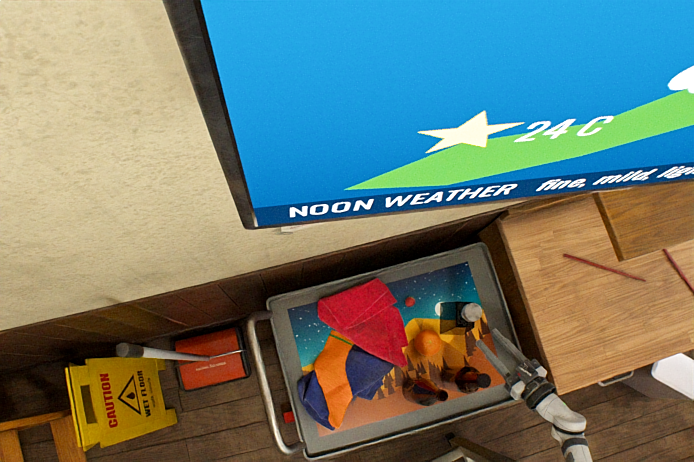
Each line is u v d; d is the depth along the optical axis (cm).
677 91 22.2
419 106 21.5
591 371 120.6
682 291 125.7
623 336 122.8
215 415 198.6
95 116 42.4
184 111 45.6
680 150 30.6
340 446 122.8
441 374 127.2
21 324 116.9
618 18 16.4
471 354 128.4
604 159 30.7
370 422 124.2
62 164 48.7
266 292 158.5
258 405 199.6
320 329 130.8
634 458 190.8
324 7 14.8
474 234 154.1
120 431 160.2
